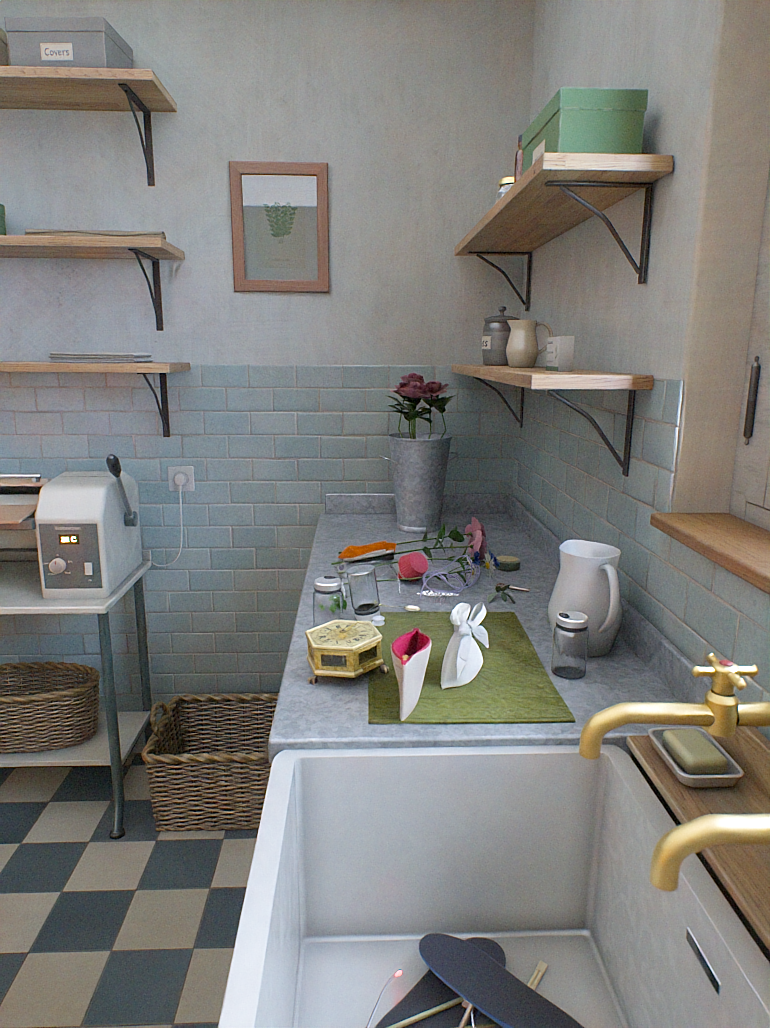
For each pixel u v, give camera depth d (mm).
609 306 1485
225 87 2104
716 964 692
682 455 1181
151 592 2439
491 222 1646
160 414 2249
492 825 1018
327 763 987
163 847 2086
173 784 2337
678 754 924
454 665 1135
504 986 941
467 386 2325
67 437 2310
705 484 1193
